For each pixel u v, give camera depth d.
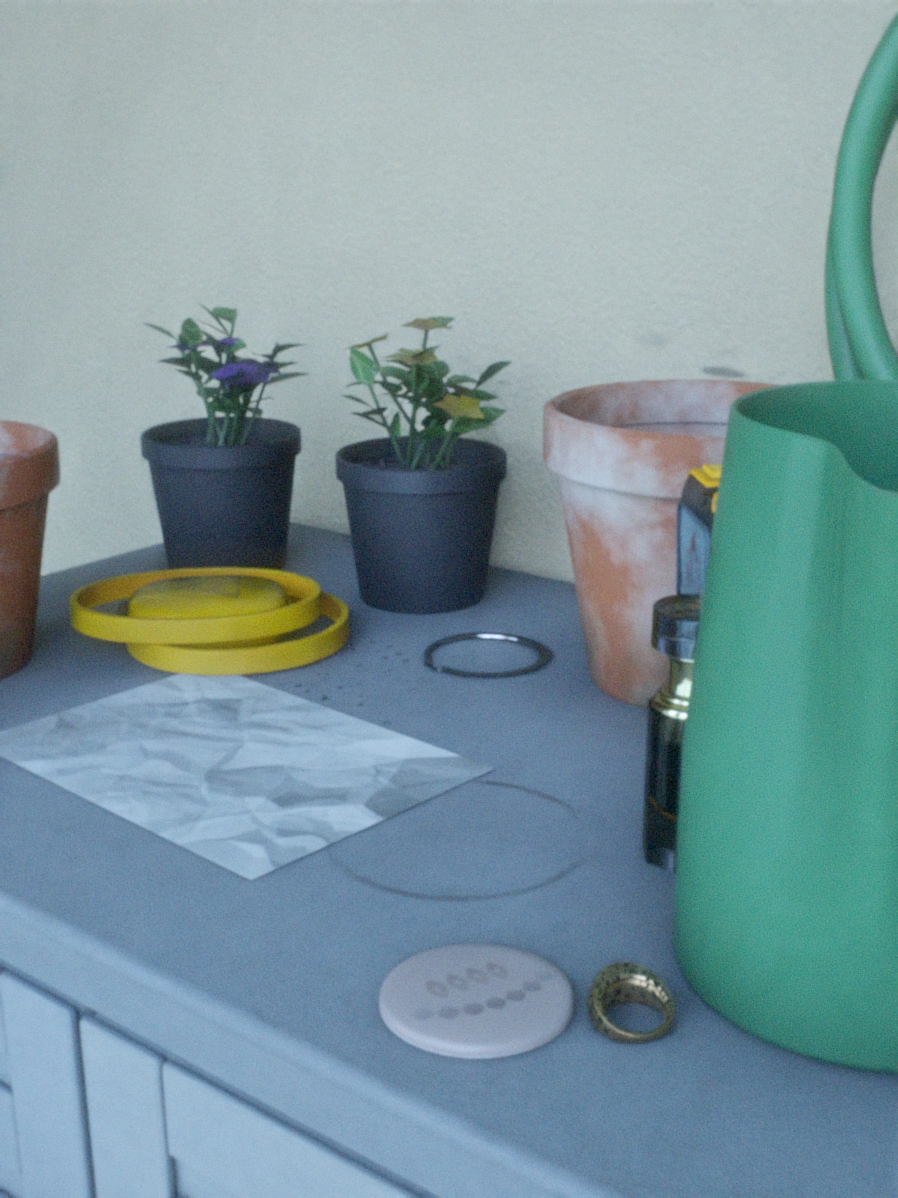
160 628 0.708
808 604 0.384
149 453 0.834
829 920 0.399
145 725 0.648
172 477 0.831
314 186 0.923
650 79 0.766
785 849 0.402
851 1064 0.408
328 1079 0.419
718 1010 0.434
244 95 0.942
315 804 0.573
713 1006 0.436
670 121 0.764
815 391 0.459
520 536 0.889
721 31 0.735
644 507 0.622
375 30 0.866
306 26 0.897
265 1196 0.456
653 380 0.728
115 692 0.687
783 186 0.735
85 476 1.133
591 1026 0.434
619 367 0.819
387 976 0.452
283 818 0.562
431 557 0.781
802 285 0.741
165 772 0.601
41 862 0.530
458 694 0.684
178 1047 0.460
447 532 0.777
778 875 0.405
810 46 0.709
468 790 0.587
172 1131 0.480
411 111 0.864
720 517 0.419
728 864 0.419
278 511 0.852
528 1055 0.420
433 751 0.621
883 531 0.329
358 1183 0.426
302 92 0.912
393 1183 0.420
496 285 0.856
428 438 0.775
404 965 0.456
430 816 0.565
